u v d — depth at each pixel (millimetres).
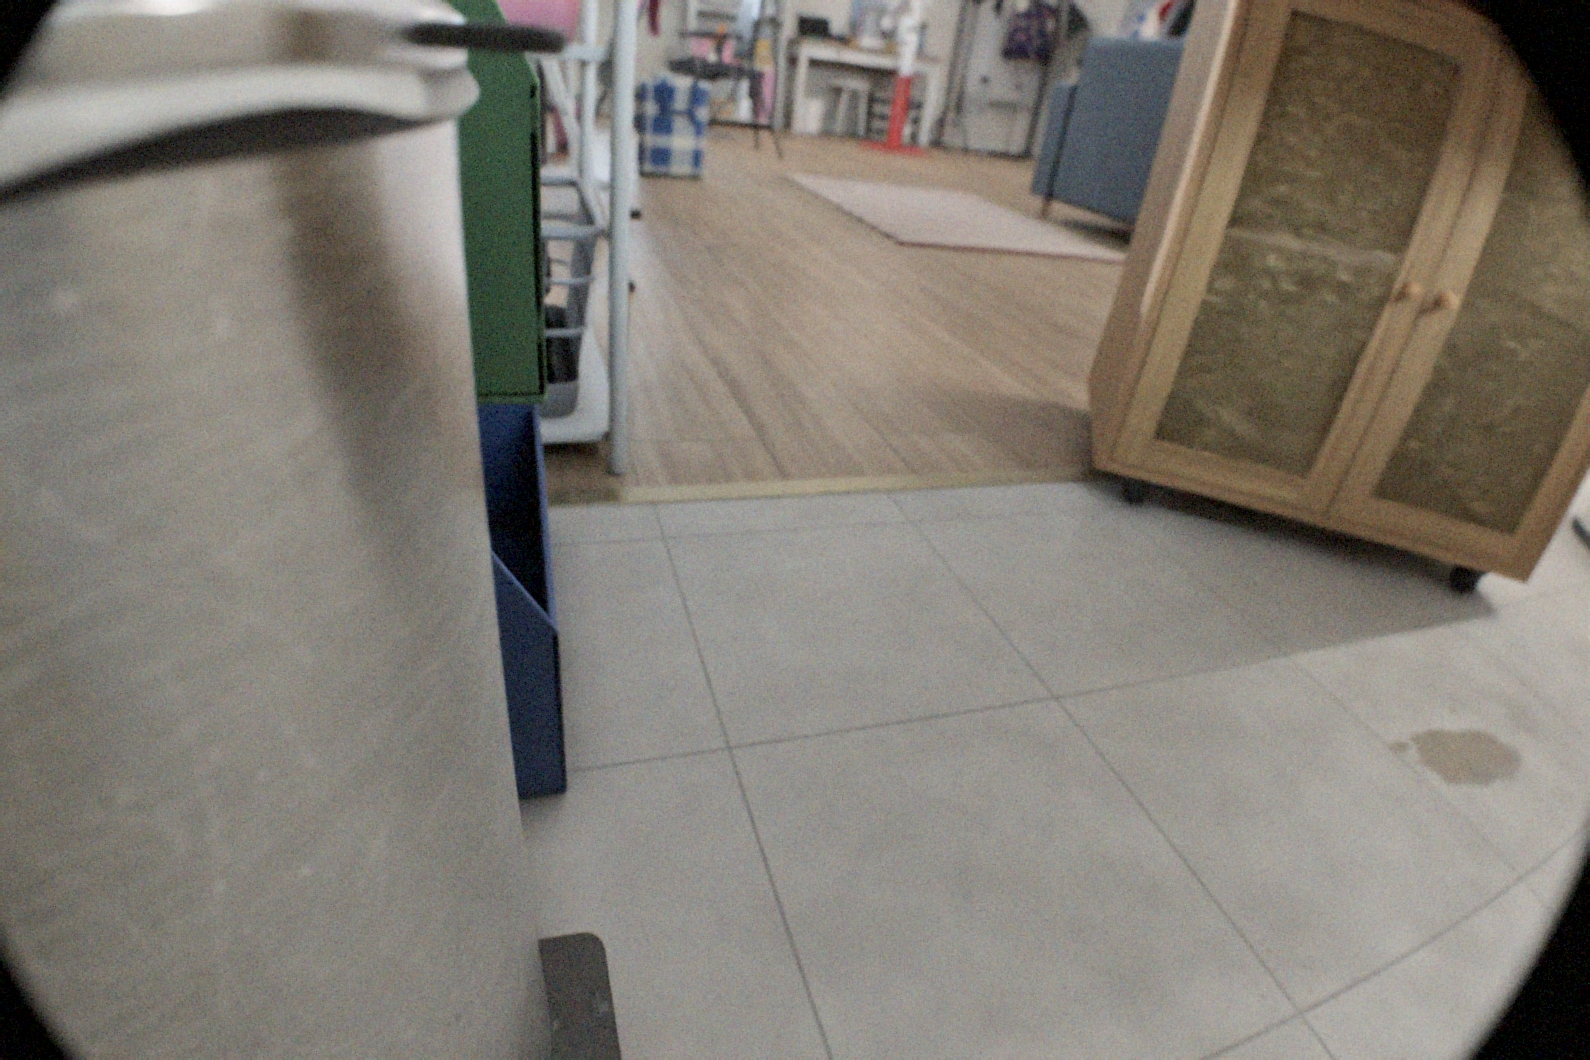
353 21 100
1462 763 646
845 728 626
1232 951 478
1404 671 767
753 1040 411
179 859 112
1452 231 742
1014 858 534
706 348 1396
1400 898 517
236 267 96
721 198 2913
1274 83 748
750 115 6702
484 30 124
